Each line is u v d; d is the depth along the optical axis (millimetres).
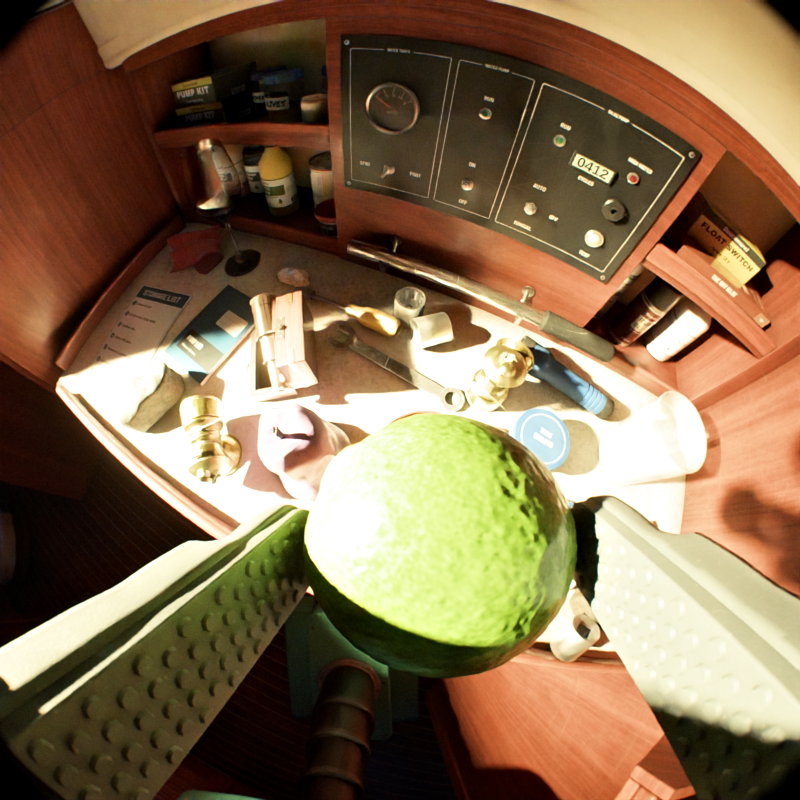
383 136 264
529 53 140
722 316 252
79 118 171
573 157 208
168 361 381
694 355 409
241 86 295
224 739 657
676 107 116
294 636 827
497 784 297
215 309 413
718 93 79
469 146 245
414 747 755
